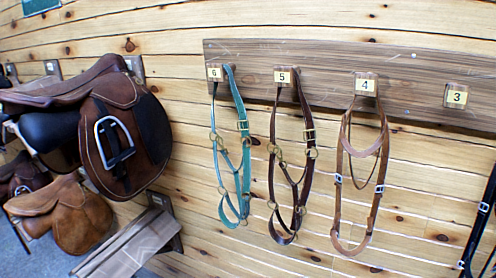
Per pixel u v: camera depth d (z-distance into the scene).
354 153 0.707
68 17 1.223
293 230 1.104
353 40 0.718
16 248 2.346
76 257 2.266
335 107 0.798
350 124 0.767
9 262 2.188
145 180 1.048
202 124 1.095
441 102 0.650
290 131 0.929
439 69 0.622
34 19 1.375
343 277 1.085
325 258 1.088
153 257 1.792
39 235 1.360
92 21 1.152
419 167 0.769
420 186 0.790
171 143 1.132
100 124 0.880
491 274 0.774
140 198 1.542
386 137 0.714
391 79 0.691
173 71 1.053
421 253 0.874
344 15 0.701
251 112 0.969
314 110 0.859
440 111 0.660
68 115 0.809
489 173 0.671
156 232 1.324
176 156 1.244
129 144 0.963
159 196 1.396
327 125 0.859
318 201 0.990
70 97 0.818
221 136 1.076
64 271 2.126
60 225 1.453
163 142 1.082
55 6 1.227
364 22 0.685
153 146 1.044
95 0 1.093
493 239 0.728
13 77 1.718
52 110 0.782
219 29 0.891
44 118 0.753
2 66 1.653
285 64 0.815
